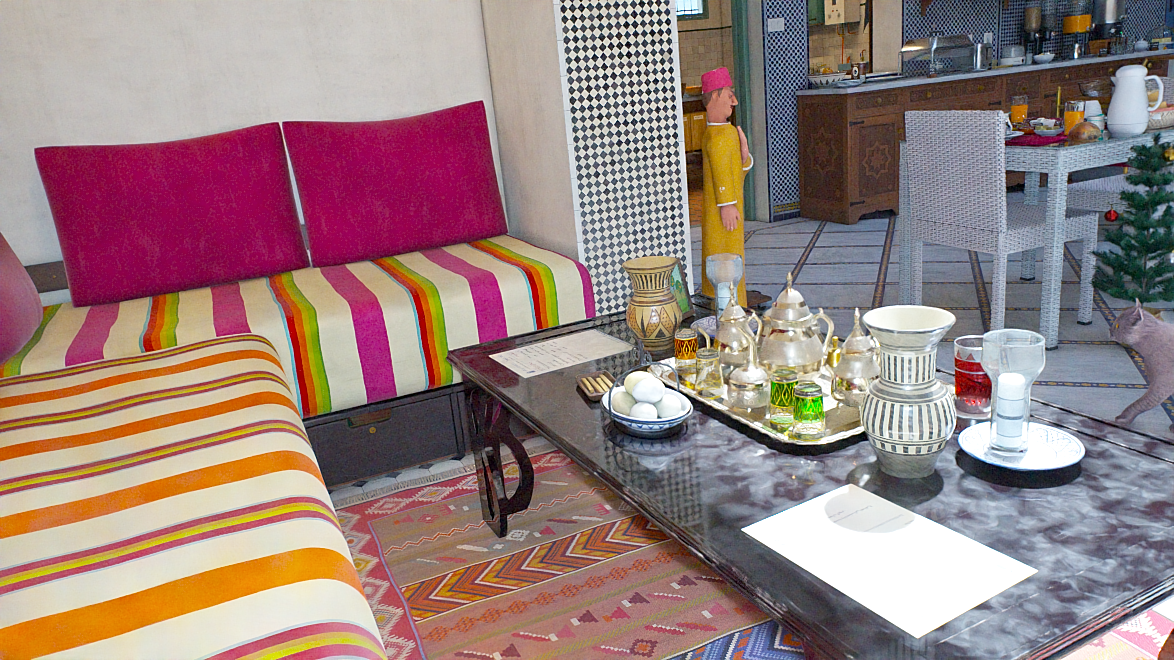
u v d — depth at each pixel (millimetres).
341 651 884
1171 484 1190
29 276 2523
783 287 4404
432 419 2570
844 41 9952
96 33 2715
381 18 3053
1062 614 943
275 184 2887
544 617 1801
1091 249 3308
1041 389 2830
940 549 1091
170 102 2841
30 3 2629
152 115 2828
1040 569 1031
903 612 977
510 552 2065
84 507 1270
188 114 2870
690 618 1749
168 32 2795
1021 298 3822
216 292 2725
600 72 2696
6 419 1696
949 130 3213
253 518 1189
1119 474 1230
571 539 2096
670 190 2891
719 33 12135
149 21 2766
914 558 1077
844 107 5615
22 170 2714
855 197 5777
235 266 2820
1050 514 1146
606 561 1986
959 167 3213
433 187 3050
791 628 986
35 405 1775
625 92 2745
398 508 2342
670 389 1729
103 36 2724
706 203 3201
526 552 2058
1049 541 1086
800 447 1415
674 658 1636
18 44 2639
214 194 2785
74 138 2753
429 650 1732
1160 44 6965
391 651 1741
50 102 2705
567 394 1759
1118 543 1067
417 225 3023
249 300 2575
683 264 2976
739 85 6088
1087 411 2634
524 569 1987
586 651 1681
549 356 2009
